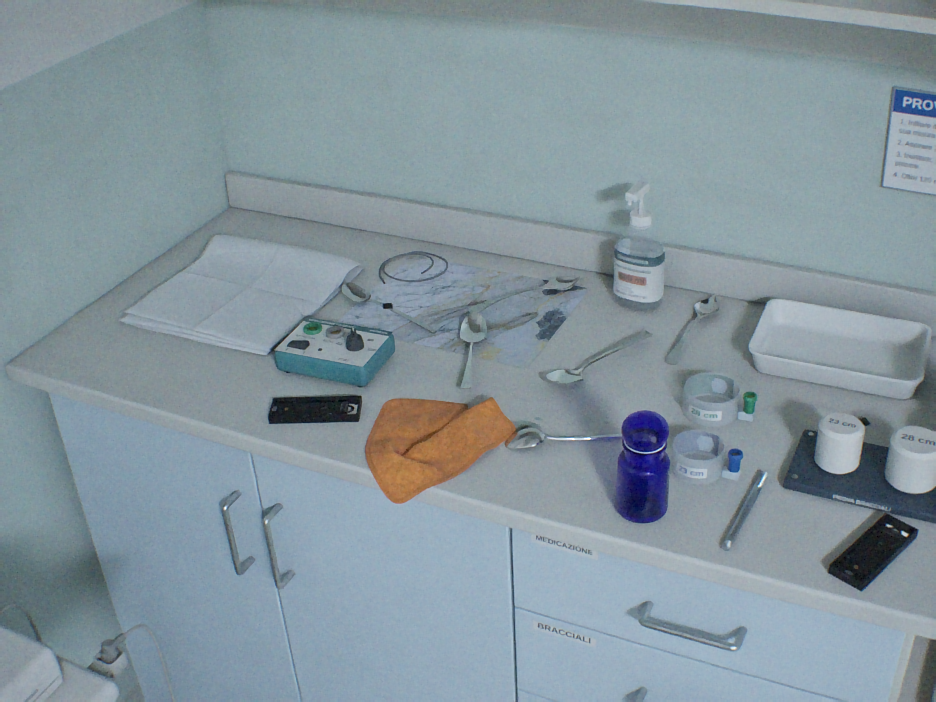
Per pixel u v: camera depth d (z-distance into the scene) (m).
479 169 1.922
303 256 1.927
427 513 1.501
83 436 1.773
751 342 1.622
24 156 1.695
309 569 1.678
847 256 1.705
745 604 1.337
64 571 1.959
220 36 2.020
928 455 1.327
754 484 1.415
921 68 1.514
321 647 1.768
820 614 1.294
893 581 1.253
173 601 1.898
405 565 1.574
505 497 1.418
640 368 1.650
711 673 1.419
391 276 1.911
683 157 1.746
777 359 1.586
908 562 1.278
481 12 1.773
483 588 1.527
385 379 1.655
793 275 1.739
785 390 1.586
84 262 1.865
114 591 1.974
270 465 1.596
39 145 1.718
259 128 2.087
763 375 1.620
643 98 1.726
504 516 1.404
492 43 1.792
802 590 1.257
